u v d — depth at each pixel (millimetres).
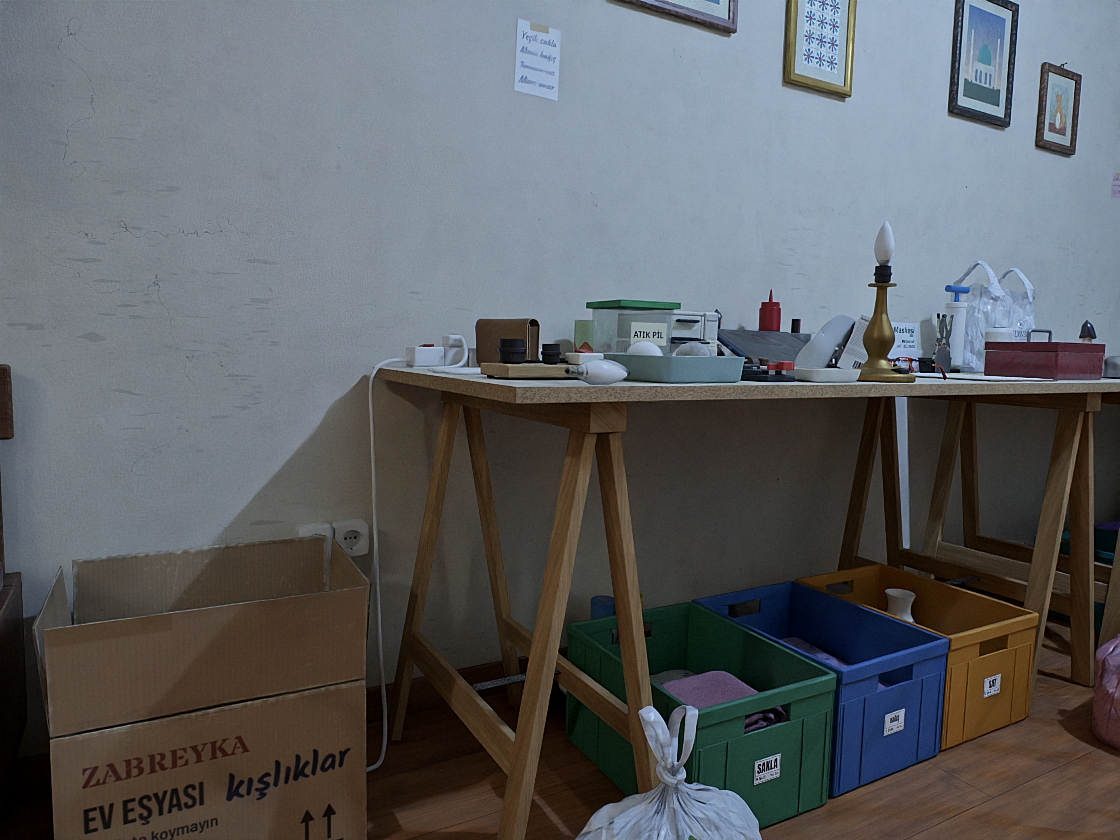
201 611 1025
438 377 1175
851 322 1543
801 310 2104
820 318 2145
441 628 1652
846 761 1357
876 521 2349
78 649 963
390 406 1550
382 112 1487
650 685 1257
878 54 2162
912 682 1436
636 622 1122
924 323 2376
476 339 1507
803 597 1795
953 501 2539
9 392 1209
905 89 2232
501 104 1608
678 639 1654
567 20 1667
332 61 1432
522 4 1611
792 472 2146
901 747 1437
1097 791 1397
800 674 1375
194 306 1354
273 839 1116
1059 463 1710
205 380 1374
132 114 1281
